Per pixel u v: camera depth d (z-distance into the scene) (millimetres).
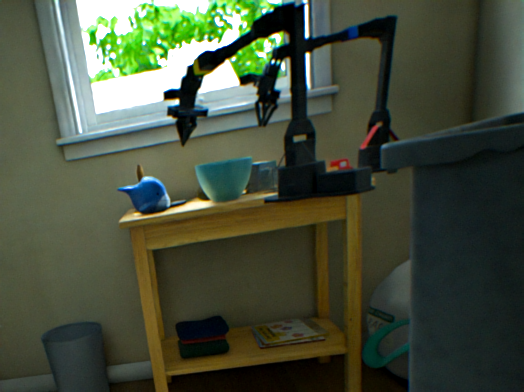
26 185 2084
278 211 1622
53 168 2052
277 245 2102
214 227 1654
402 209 2015
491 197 449
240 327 2186
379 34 1642
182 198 2059
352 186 1231
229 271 2156
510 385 498
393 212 2022
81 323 2245
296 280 2150
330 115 1910
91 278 2211
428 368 551
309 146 1357
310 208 1611
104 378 2158
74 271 2204
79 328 2251
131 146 1988
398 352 1441
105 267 2188
